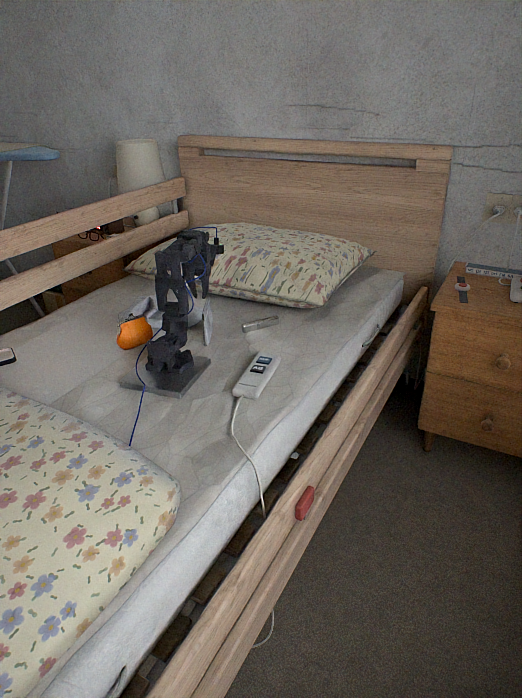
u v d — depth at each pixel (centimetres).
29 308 278.1
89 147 222.5
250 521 143.6
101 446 78.5
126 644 64.1
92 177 229.5
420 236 164.2
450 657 109.4
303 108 169.7
